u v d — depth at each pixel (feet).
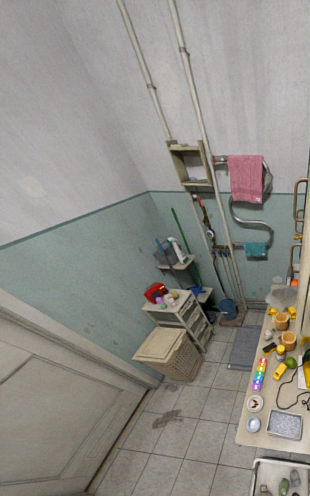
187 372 5.328
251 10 2.600
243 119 3.475
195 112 3.304
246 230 5.240
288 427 2.073
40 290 2.870
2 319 2.662
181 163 4.033
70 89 3.018
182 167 4.077
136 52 2.883
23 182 2.601
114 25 2.830
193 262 6.169
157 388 5.621
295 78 3.024
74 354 3.592
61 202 3.029
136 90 3.343
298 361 3.030
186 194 4.464
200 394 5.480
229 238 5.243
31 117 2.622
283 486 2.938
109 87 3.353
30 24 2.539
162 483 4.101
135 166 4.288
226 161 3.827
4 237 2.476
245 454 4.454
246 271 6.460
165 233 5.428
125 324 4.385
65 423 3.574
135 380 4.981
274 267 6.172
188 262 5.283
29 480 3.113
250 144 3.749
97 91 3.399
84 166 3.301
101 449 4.293
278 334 3.461
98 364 4.062
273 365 3.006
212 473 4.212
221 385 5.669
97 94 3.404
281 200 4.509
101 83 3.326
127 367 4.500
